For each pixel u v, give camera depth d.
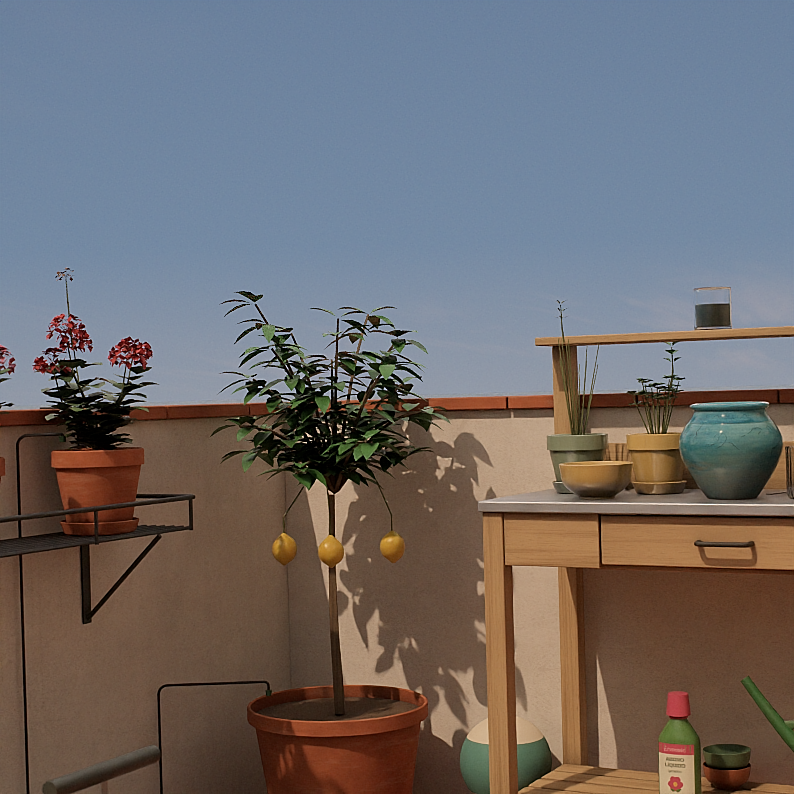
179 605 3.414
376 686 3.575
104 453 2.918
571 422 3.216
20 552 2.662
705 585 3.291
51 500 3.045
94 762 3.141
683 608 3.316
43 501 3.024
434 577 3.612
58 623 3.054
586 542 2.939
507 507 3.003
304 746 3.224
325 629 3.761
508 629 3.033
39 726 2.997
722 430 2.839
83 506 2.936
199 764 3.465
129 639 3.253
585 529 2.939
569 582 3.370
